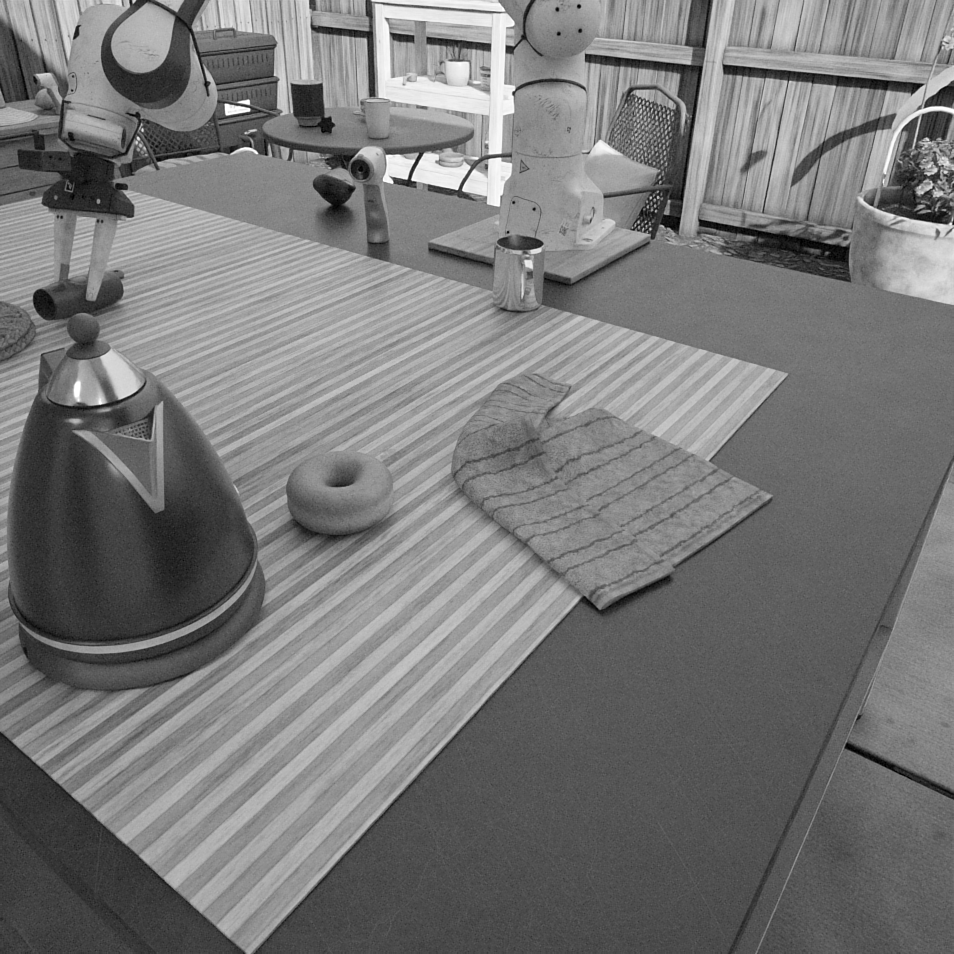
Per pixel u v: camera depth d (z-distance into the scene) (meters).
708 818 0.502
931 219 2.966
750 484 0.810
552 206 1.330
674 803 0.510
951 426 0.915
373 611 0.644
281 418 0.895
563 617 0.645
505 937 0.440
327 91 5.148
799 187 3.799
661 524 0.743
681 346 1.073
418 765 0.526
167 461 0.544
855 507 0.780
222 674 0.587
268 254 1.343
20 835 0.504
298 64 4.966
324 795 0.507
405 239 1.431
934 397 0.973
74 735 0.540
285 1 4.755
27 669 0.587
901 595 1.403
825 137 3.657
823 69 3.516
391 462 0.825
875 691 1.624
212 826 0.488
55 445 0.520
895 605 1.417
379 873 0.468
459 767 0.529
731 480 0.808
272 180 1.747
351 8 4.801
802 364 1.041
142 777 0.515
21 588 0.555
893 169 3.556
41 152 0.999
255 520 0.740
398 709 0.564
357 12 4.788
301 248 1.371
